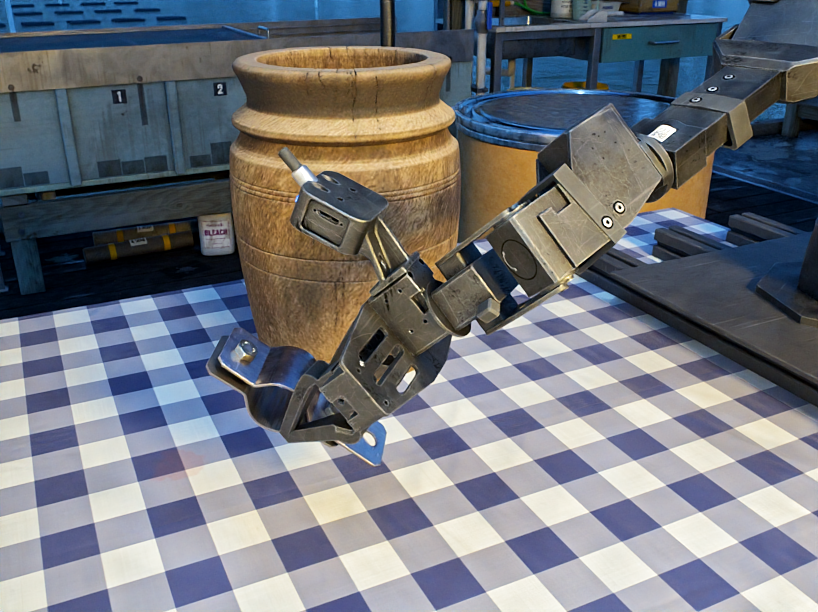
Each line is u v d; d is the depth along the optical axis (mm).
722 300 870
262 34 3913
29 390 786
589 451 691
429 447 696
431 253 762
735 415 743
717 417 740
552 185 501
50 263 3443
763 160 5116
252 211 740
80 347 871
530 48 3881
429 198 736
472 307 478
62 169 3004
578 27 3855
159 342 882
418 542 585
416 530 597
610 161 475
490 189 1661
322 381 486
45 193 3142
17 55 2791
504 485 647
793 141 5626
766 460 678
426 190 732
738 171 4864
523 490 641
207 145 3213
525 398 772
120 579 550
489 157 1639
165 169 3174
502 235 457
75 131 2976
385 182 705
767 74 550
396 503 626
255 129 712
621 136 483
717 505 623
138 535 591
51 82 2870
